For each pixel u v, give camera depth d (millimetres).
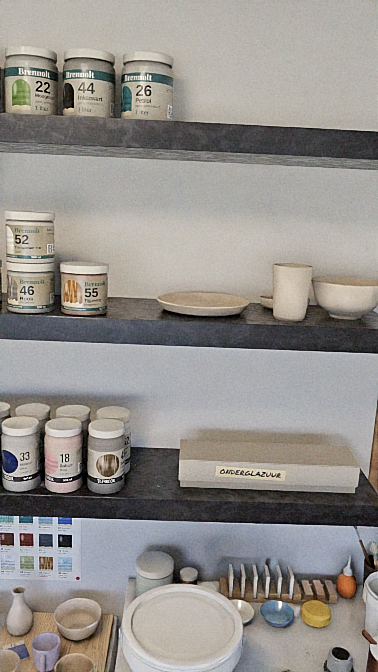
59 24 1246
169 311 1219
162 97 1149
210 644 1043
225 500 1210
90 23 1247
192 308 1152
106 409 1312
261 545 1522
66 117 1041
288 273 1143
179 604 1145
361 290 1165
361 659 1273
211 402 1435
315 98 1289
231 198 1331
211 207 1335
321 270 1371
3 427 1188
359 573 1546
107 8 1241
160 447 1458
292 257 1363
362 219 1347
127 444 1295
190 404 1435
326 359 1417
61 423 1218
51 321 1120
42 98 1144
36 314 1125
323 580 1548
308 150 1062
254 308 1302
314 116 1297
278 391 1432
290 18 1253
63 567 1523
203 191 1327
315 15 1252
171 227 1343
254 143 1057
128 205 1330
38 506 1202
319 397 1438
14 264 1108
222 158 1200
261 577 1542
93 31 1250
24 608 1425
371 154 1065
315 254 1363
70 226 1338
